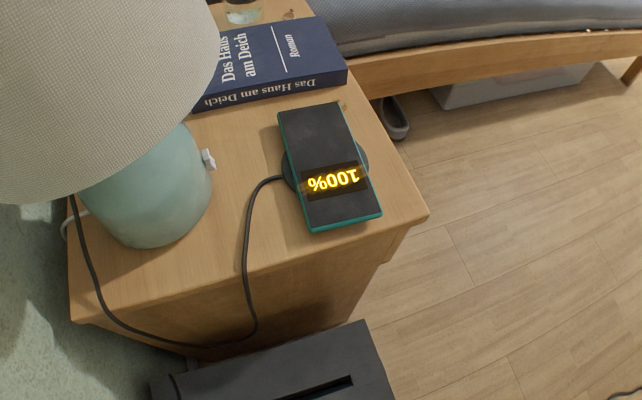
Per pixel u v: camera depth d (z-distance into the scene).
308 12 0.510
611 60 1.379
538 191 1.013
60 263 0.371
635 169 1.063
